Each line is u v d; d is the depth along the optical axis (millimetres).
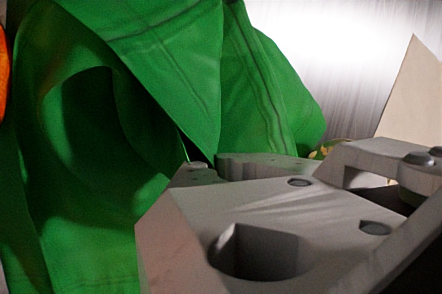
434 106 281
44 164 153
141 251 52
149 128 147
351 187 81
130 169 148
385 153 71
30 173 144
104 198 144
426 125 279
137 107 134
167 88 122
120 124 139
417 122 274
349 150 76
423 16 263
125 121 134
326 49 228
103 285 188
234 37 168
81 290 182
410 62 261
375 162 70
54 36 123
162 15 136
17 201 164
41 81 126
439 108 284
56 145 127
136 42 120
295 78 201
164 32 133
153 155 150
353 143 80
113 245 188
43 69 127
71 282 177
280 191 60
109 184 143
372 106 251
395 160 66
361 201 55
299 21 217
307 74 224
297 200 56
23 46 123
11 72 124
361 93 245
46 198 159
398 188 68
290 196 58
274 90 168
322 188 61
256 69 167
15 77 124
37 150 147
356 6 233
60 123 125
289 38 216
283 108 170
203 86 137
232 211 52
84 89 136
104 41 109
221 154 128
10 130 156
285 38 214
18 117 130
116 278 191
